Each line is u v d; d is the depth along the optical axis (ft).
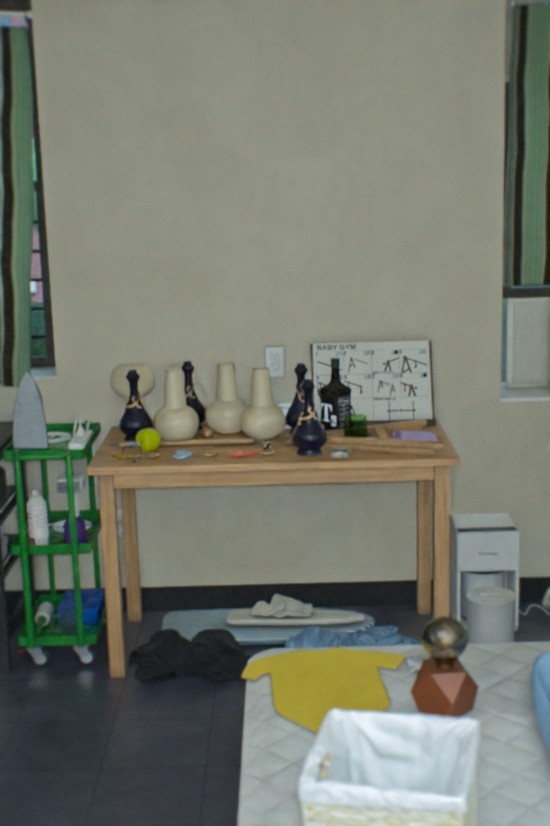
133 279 14.419
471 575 14.420
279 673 8.924
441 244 14.322
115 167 14.138
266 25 13.792
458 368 14.642
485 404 14.737
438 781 6.750
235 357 14.619
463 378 14.668
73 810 10.753
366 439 13.213
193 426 13.772
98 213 14.252
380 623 14.728
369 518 15.052
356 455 13.019
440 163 14.120
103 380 14.683
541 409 14.749
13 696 13.038
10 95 14.029
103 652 14.112
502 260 14.969
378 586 15.234
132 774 11.343
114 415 14.777
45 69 13.901
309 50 13.850
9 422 14.633
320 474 12.974
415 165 14.125
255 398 13.745
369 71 13.899
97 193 14.202
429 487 14.631
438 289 14.437
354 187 14.181
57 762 11.605
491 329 14.539
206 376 14.670
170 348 14.597
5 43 13.903
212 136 14.059
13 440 13.212
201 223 14.275
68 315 14.513
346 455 12.929
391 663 9.027
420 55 13.859
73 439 13.555
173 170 14.144
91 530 14.177
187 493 14.988
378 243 14.321
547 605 10.209
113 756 11.689
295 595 15.262
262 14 13.766
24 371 14.588
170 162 14.124
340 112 13.998
